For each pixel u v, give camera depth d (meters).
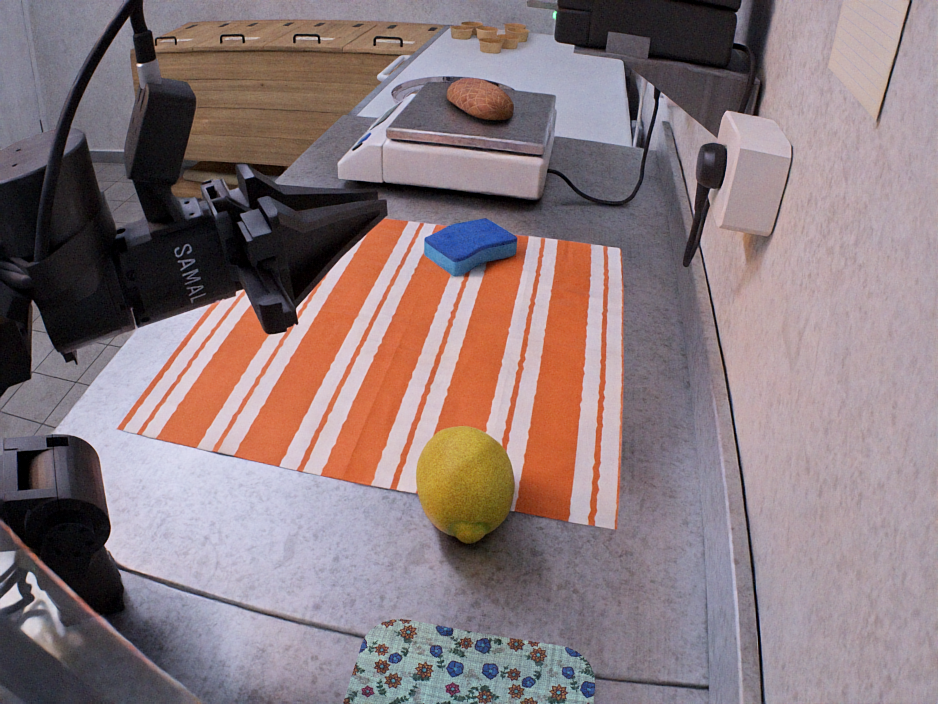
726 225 0.535
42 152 0.282
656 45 0.590
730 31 0.567
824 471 0.364
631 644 0.461
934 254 0.265
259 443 0.600
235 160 2.673
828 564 0.332
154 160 0.300
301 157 1.118
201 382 0.660
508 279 0.836
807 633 0.336
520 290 0.817
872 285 0.333
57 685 0.073
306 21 2.710
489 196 1.021
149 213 0.335
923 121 0.278
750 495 0.495
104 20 2.855
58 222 0.285
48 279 0.286
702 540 0.537
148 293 0.333
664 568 0.515
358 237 0.395
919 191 0.283
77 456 0.406
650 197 1.055
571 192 1.049
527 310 0.785
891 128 0.315
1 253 0.285
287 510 0.544
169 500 0.541
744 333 0.583
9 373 0.303
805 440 0.403
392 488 0.569
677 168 1.007
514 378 0.689
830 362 0.381
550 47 2.061
